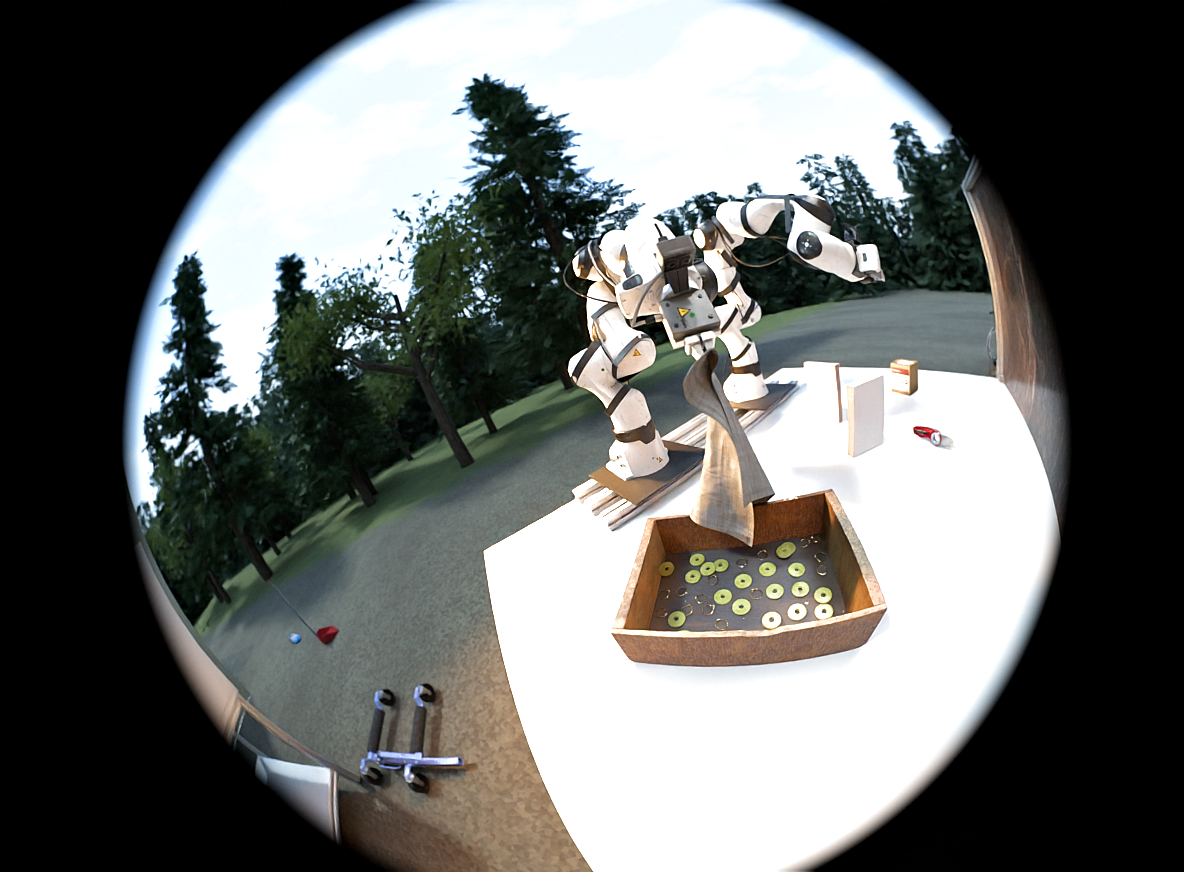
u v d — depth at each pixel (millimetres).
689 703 247
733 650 252
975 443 241
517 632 459
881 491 376
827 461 549
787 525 408
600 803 139
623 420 749
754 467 340
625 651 326
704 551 491
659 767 174
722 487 379
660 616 396
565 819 118
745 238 710
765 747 147
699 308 323
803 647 215
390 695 972
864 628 174
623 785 160
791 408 885
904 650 134
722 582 408
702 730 204
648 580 415
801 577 337
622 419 749
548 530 786
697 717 224
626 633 301
